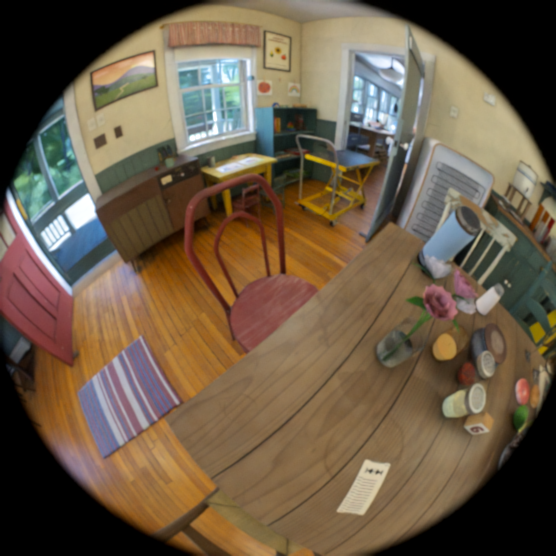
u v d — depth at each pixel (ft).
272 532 0.718
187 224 1.668
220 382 1.038
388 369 1.066
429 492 0.413
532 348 0.813
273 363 1.127
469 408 0.570
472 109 2.041
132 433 2.192
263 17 2.132
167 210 4.812
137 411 2.536
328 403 0.961
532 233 2.073
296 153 7.288
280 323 2.389
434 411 0.820
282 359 1.144
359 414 0.901
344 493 0.573
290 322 1.309
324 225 6.189
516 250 2.446
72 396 2.231
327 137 6.879
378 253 1.758
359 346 1.185
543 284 0.945
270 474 0.686
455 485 0.354
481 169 2.213
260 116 5.503
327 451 0.771
